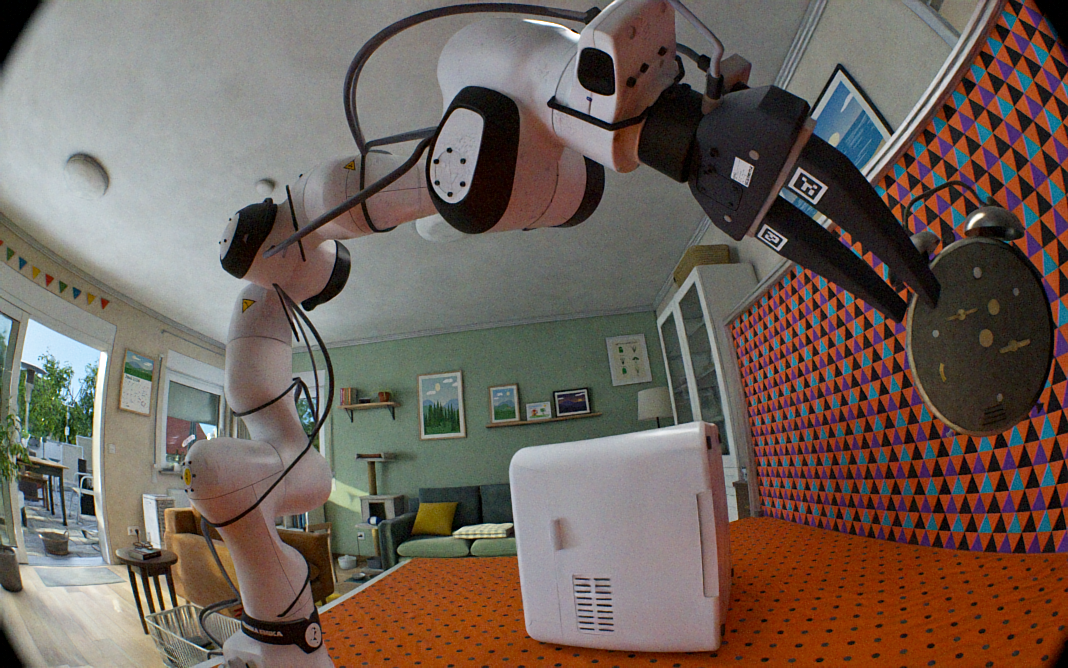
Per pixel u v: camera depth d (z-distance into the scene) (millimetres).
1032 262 174
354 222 377
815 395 851
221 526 308
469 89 223
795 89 1186
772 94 130
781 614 445
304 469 448
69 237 1082
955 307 121
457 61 225
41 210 695
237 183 1494
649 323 4009
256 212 385
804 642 336
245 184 1523
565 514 554
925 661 145
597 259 2944
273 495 380
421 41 1070
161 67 661
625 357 3903
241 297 448
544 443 3698
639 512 498
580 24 1075
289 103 1166
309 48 950
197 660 683
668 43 161
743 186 184
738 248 2107
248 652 283
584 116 189
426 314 3626
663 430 533
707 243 2537
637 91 177
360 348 4055
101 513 1402
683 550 453
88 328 1575
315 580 1831
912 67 527
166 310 2506
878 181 502
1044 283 154
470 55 216
